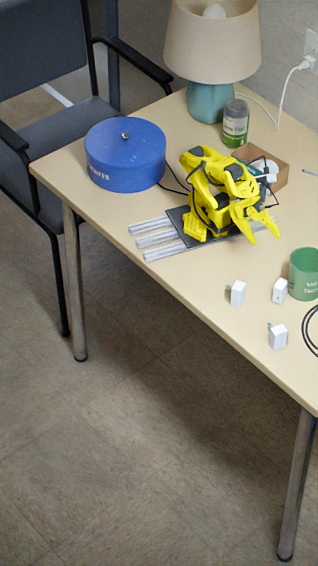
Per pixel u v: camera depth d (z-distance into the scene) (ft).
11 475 8.857
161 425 9.320
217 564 8.334
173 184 8.095
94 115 10.229
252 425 9.369
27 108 12.760
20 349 9.898
